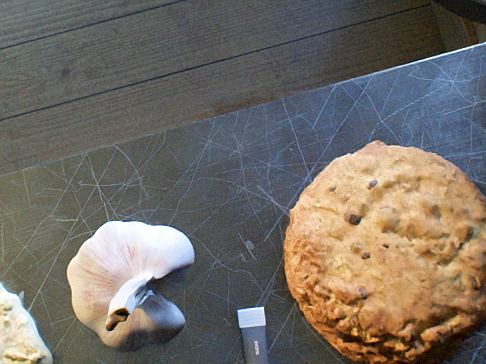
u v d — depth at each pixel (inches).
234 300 23.55
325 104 24.39
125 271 22.11
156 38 61.14
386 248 22.98
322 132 24.27
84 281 22.29
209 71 60.84
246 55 61.04
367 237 23.06
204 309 23.51
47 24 61.20
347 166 23.58
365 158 23.63
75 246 23.72
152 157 24.11
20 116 60.20
